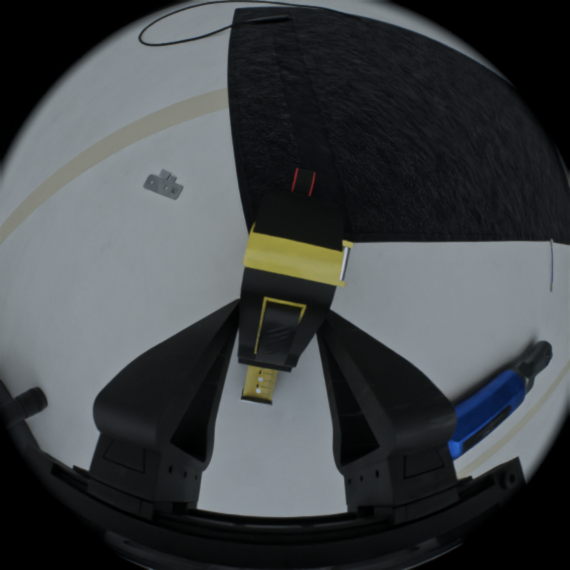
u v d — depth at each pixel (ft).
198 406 0.241
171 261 0.464
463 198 0.481
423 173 0.472
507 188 0.492
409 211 0.473
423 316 0.499
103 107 0.425
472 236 0.486
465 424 0.400
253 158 0.450
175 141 0.450
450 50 0.461
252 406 0.485
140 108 0.437
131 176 0.448
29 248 0.430
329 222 0.249
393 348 0.497
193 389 0.186
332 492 0.510
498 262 0.510
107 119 0.430
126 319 0.462
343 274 0.257
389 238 0.473
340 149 0.459
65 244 0.442
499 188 0.489
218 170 0.461
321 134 0.455
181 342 0.218
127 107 0.433
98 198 0.444
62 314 0.449
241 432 0.487
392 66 0.455
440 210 0.478
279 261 0.228
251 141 0.448
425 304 0.498
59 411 0.455
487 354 0.520
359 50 0.447
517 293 0.521
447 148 0.474
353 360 0.205
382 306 0.491
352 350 0.222
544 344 0.457
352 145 0.460
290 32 0.432
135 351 0.466
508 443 0.562
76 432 0.461
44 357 0.447
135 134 0.441
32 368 0.444
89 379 0.460
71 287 0.449
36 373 0.446
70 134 0.421
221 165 0.460
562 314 0.557
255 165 0.451
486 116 0.479
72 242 0.444
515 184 0.494
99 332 0.459
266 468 0.495
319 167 0.459
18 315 0.434
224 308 0.310
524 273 0.521
